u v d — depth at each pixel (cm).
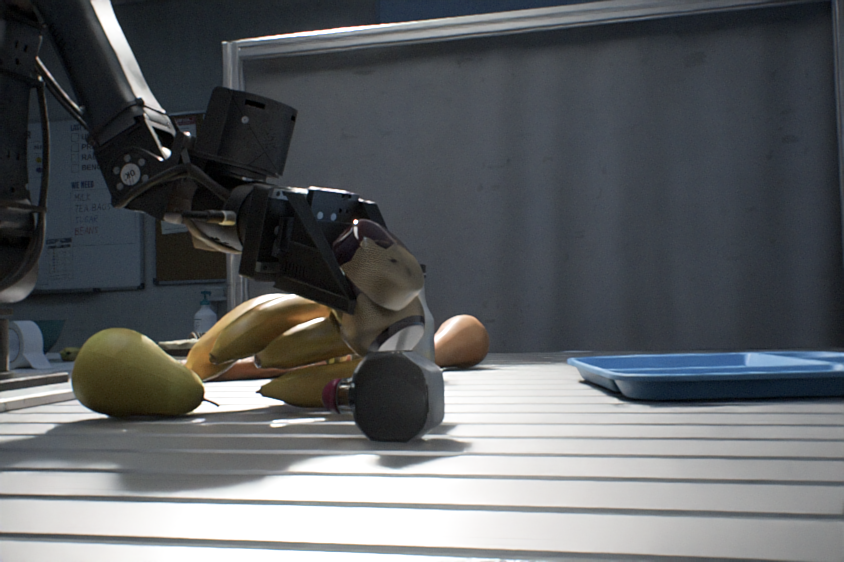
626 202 138.7
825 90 132.9
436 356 99.1
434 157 146.7
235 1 409.3
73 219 422.4
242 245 66.7
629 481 34.7
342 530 27.4
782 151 134.8
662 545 24.7
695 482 34.1
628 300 138.0
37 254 75.6
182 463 41.1
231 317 67.2
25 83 77.5
